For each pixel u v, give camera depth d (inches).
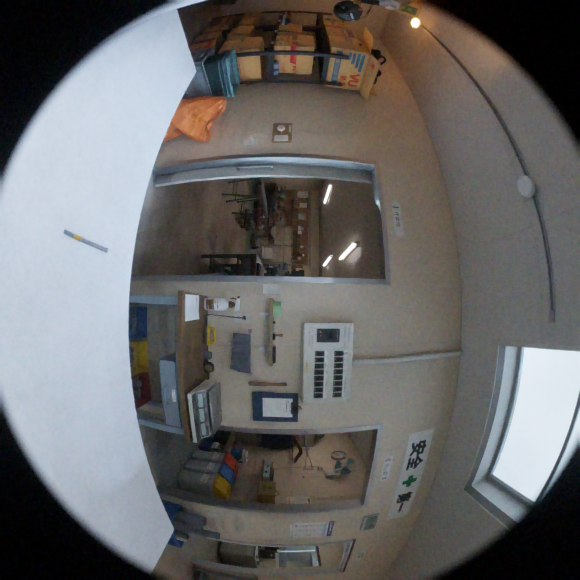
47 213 8.64
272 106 71.10
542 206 29.55
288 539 55.74
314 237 337.55
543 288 32.23
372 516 57.31
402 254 67.41
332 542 56.48
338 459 119.88
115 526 8.41
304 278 65.08
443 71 47.87
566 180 19.59
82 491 7.41
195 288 63.82
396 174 70.15
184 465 85.96
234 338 60.83
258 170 72.59
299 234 331.14
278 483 96.33
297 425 61.48
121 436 16.15
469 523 30.82
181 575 34.74
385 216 67.97
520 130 28.33
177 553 44.57
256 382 60.74
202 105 55.41
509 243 43.66
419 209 69.27
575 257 21.57
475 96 39.23
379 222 69.70
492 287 51.68
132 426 18.62
